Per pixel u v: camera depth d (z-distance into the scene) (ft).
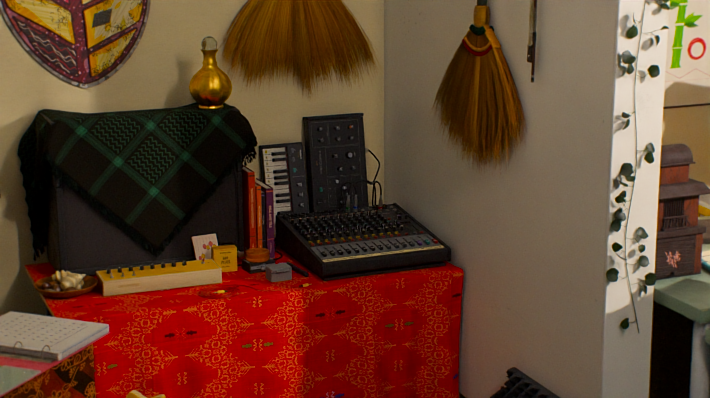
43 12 12.548
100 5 12.731
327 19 13.594
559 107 10.763
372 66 14.054
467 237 12.588
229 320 11.819
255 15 13.276
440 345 12.703
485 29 11.640
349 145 13.863
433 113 13.039
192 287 12.183
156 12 13.014
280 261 13.028
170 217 12.629
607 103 10.096
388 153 14.210
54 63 12.705
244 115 13.609
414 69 13.366
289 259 13.099
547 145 11.002
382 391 12.593
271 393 12.096
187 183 12.623
